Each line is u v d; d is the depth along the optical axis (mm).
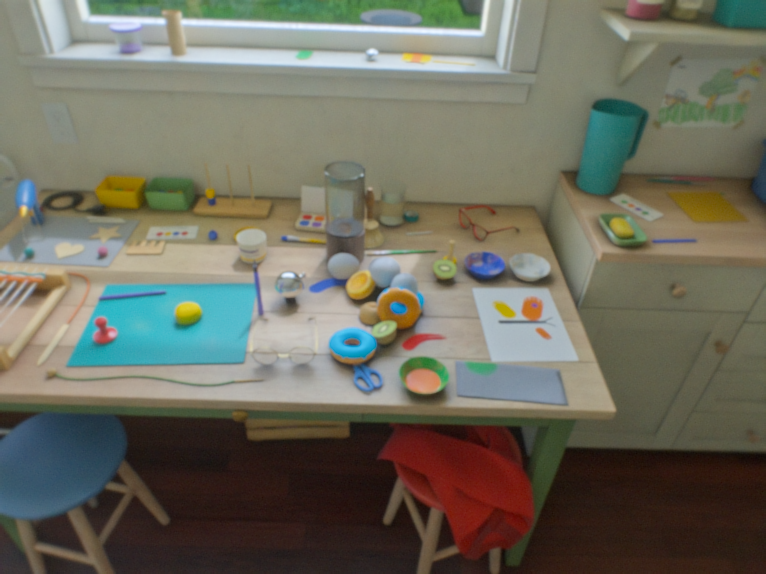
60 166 1675
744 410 1730
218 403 1115
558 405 1128
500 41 1516
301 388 1139
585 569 1618
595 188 1551
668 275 1410
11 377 1134
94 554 1373
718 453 1945
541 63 1482
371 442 1933
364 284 1338
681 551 1668
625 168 1667
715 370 1626
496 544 1272
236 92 1522
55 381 1130
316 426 1938
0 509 1220
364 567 1602
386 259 1310
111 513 1699
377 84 1507
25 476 1285
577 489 1819
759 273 1404
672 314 1490
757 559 1656
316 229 1579
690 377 1640
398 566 1607
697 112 1558
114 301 1321
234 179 1699
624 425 1790
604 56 1469
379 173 1683
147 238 1530
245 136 1614
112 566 1577
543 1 1376
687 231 1429
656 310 1482
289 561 1607
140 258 1461
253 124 1591
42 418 1410
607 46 1454
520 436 1974
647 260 1357
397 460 1343
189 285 1377
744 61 1472
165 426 1954
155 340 1226
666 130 1593
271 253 1498
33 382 1126
